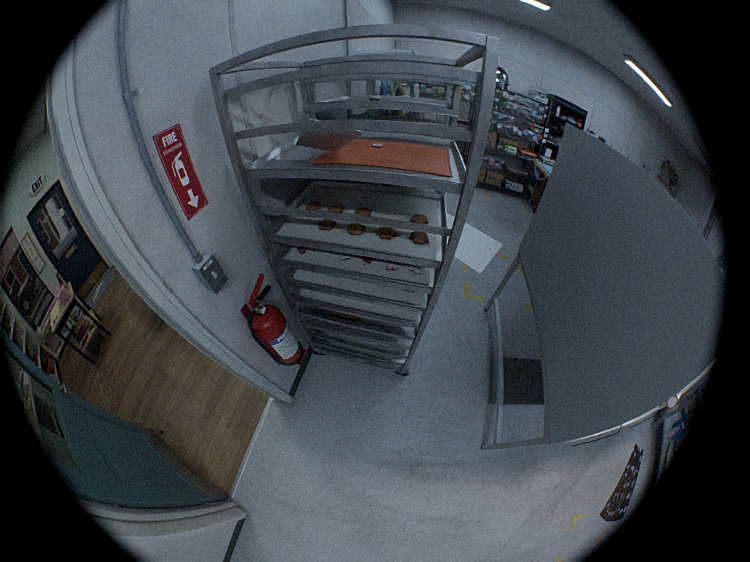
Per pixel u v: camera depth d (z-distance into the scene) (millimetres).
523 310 1769
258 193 774
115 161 237
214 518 478
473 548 471
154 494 323
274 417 1267
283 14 473
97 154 184
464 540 548
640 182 267
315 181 1068
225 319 710
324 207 917
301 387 1433
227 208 638
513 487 760
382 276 811
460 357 1537
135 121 237
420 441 1140
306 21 610
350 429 1226
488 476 878
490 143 2864
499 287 1572
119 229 288
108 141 199
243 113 568
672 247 154
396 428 1218
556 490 591
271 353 858
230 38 359
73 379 920
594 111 1709
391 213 867
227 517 556
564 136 699
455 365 1497
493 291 1953
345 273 803
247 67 422
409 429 1206
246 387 1408
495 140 2811
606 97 1343
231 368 813
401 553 552
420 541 611
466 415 1224
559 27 807
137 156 290
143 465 479
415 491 897
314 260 880
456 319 1775
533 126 2291
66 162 115
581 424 376
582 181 614
